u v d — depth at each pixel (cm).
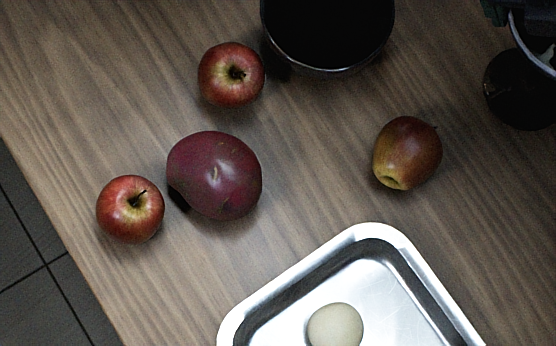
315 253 95.5
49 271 185.1
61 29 101.9
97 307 183.6
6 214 186.6
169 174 95.5
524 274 96.9
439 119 99.2
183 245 98.5
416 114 99.4
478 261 97.2
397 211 98.2
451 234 97.7
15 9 102.4
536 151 98.5
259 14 101.4
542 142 98.6
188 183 94.0
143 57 101.2
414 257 95.1
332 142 99.3
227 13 101.5
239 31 101.2
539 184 98.0
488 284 96.9
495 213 97.8
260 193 94.5
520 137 98.7
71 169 99.9
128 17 101.8
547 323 96.2
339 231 98.1
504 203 97.9
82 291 184.1
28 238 185.8
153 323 97.6
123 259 98.6
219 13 101.5
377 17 97.5
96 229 99.1
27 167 100.1
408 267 95.4
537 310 96.4
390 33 93.7
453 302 94.4
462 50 100.1
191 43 101.2
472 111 99.2
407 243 95.3
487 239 97.5
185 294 97.9
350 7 99.1
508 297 96.7
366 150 99.1
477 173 98.4
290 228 98.3
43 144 100.4
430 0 100.9
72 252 98.9
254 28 101.2
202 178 92.9
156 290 98.0
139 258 98.5
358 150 99.1
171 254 98.4
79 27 101.9
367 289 97.2
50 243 185.5
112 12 102.0
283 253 98.1
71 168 100.0
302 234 98.2
